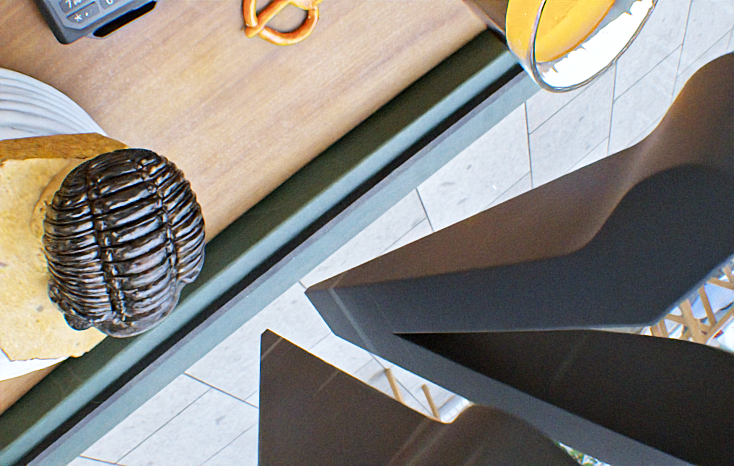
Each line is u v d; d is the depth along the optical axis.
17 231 0.199
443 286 0.071
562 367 0.077
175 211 0.216
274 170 0.391
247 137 0.357
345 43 0.352
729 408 0.066
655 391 0.070
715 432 0.064
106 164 0.198
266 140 0.368
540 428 0.079
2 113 0.205
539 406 0.075
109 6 0.238
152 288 0.217
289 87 0.350
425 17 0.375
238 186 0.381
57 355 0.246
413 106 0.407
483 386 0.081
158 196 0.206
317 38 0.337
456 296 0.070
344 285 0.088
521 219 0.067
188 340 0.404
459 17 0.393
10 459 0.382
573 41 0.257
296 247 0.406
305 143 0.391
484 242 0.069
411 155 0.415
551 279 0.058
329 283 0.094
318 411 0.060
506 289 0.063
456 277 0.068
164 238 0.211
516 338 0.082
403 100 0.411
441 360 0.084
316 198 0.396
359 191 0.413
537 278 0.059
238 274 0.400
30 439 0.382
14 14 0.226
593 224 0.054
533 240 0.061
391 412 0.051
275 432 0.062
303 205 0.395
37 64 0.248
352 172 0.399
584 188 0.063
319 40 0.339
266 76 0.334
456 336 0.085
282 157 0.387
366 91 0.391
